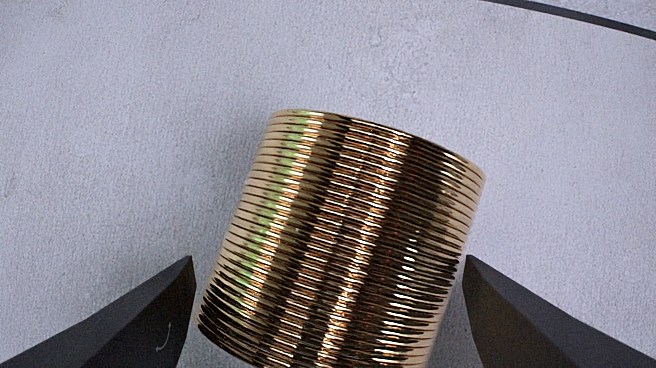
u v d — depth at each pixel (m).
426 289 0.111
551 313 0.091
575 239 0.168
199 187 0.173
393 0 0.179
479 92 0.175
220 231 0.171
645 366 0.070
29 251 0.172
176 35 0.180
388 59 0.177
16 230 0.173
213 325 0.112
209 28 0.180
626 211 0.169
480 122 0.173
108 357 0.081
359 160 0.107
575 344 0.079
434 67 0.176
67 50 0.180
